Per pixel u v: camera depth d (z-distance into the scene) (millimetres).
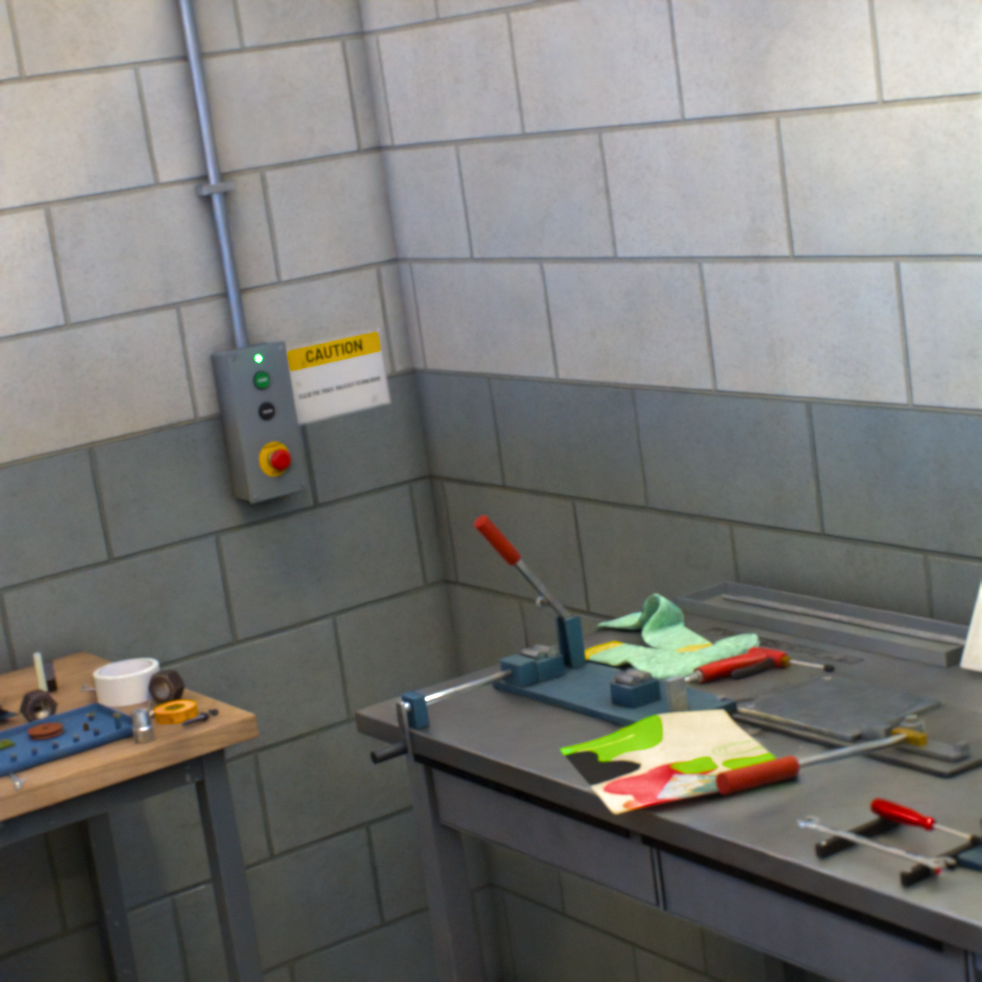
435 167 3720
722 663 2822
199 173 3661
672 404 3320
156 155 3615
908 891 2070
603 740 2634
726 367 3191
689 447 3309
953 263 2764
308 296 3800
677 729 2616
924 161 2766
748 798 2377
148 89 3596
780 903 2301
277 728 3848
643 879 2511
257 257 3737
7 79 3459
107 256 3583
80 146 3538
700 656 2862
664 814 2365
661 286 3275
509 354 3663
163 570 3694
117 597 3651
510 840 2745
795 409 3084
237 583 3776
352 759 3942
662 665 2888
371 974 4010
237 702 3798
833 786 2376
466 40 3554
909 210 2807
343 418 3863
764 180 3027
